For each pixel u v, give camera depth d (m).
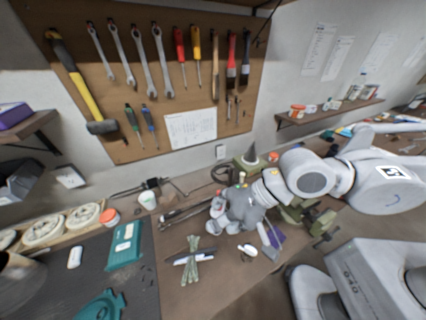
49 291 0.480
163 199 0.711
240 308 1.027
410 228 1.477
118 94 0.537
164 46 0.518
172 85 0.604
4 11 0.352
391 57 1.329
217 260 0.548
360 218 1.576
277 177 0.242
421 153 2.488
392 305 0.429
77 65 0.447
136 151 0.699
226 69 0.637
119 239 0.583
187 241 0.607
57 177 0.578
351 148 0.245
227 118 0.799
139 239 0.602
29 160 0.520
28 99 0.453
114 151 0.651
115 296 0.460
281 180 0.233
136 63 0.509
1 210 0.595
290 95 0.998
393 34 1.133
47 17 0.374
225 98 0.756
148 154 0.739
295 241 0.599
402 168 0.183
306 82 0.996
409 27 1.183
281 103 1.003
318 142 1.374
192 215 0.683
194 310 0.440
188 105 0.686
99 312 0.406
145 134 0.671
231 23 0.572
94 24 0.416
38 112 0.451
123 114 0.582
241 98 0.803
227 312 1.012
